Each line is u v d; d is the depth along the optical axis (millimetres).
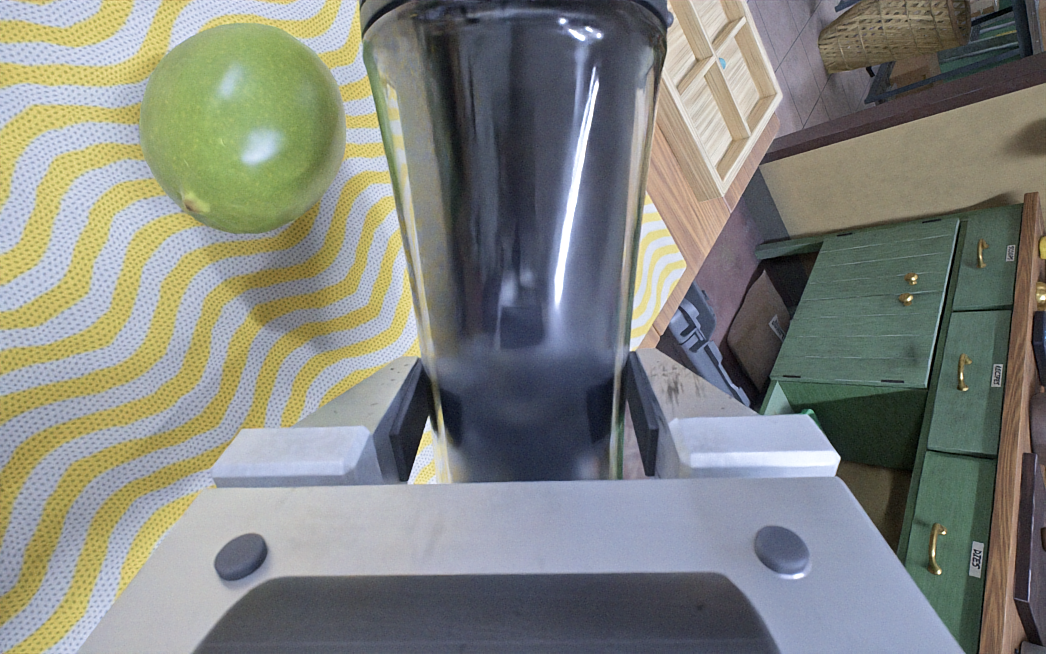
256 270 194
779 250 2028
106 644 56
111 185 167
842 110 2844
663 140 372
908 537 1041
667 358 121
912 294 1458
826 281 1703
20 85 155
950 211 1671
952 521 1003
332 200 214
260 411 193
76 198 162
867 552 60
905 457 1465
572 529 65
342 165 217
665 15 102
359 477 86
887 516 1469
